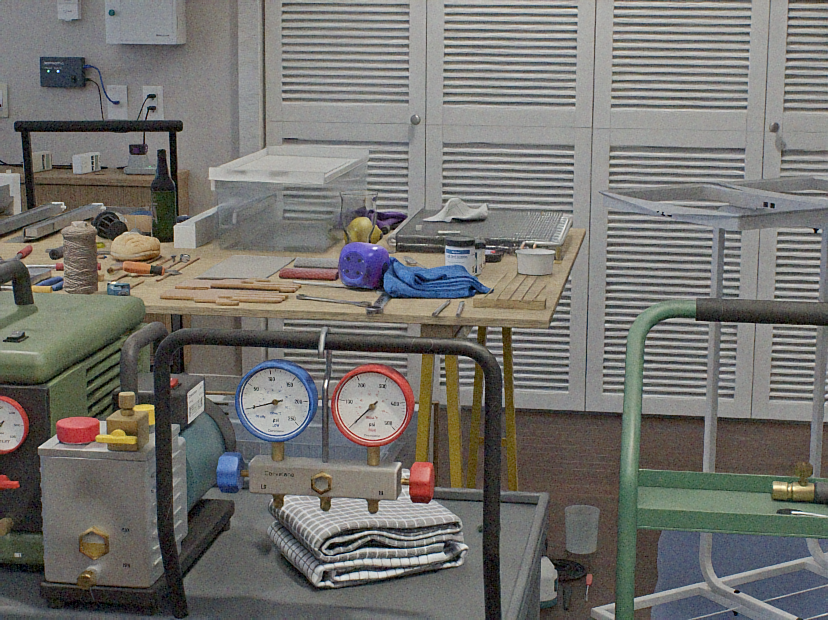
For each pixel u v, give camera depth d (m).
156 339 1.798
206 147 5.601
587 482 4.841
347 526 1.699
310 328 5.701
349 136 5.549
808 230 5.380
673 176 5.422
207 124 5.585
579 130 5.429
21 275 1.924
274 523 1.813
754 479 2.052
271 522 1.924
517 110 5.448
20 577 1.738
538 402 5.620
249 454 4.393
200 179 5.625
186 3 5.519
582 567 4.119
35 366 1.694
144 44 5.567
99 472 1.606
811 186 3.587
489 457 1.509
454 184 5.545
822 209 3.064
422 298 3.316
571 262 3.767
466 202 5.543
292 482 1.535
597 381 5.576
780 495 2.009
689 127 5.373
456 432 3.281
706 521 1.909
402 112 5.507
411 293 3.305
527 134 5.457
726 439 5.315
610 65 5.374
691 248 5.456
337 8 5.481
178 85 5.575
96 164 5.520
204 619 1.629
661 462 5.051
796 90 5.302
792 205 3.210
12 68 5.653
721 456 5.121
